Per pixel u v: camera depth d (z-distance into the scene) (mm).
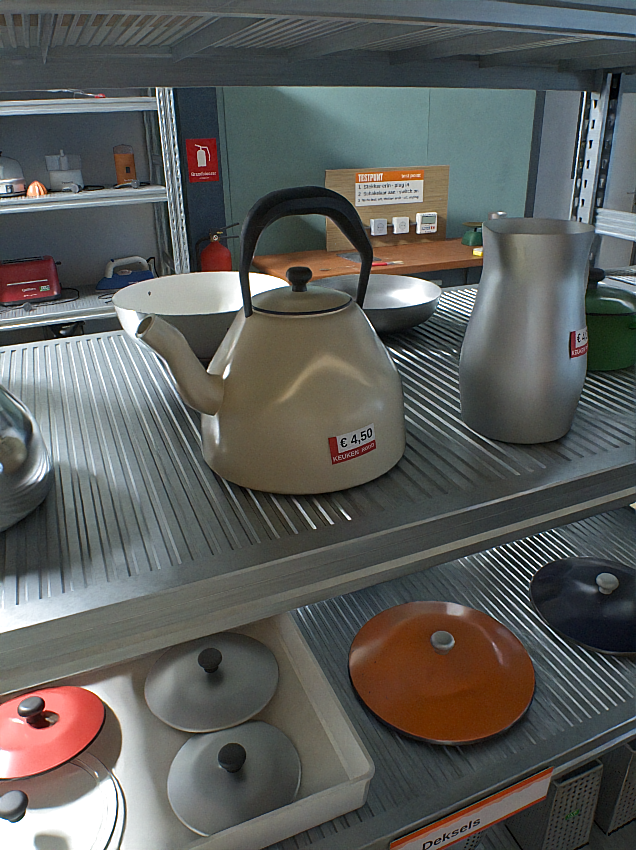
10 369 768
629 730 754
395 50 858
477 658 792
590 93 1058
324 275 2917
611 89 1059
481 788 664
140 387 708
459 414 628
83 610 380
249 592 427
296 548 433
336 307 489
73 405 661
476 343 551
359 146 3530
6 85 726
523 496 493
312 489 488
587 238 498
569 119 4128
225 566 416
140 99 2420
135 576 408
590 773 877
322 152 3462
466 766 690
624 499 549
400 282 959
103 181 2918
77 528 459
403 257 3259
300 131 3369
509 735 722
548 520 518
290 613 830
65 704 734
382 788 669
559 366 526
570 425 576
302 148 3410
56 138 2770
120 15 546
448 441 572
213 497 497
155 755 703
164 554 429
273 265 3131
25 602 389
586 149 1088
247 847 595
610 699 764
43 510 484
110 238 3031
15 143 2714
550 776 703
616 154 4393
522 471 521
